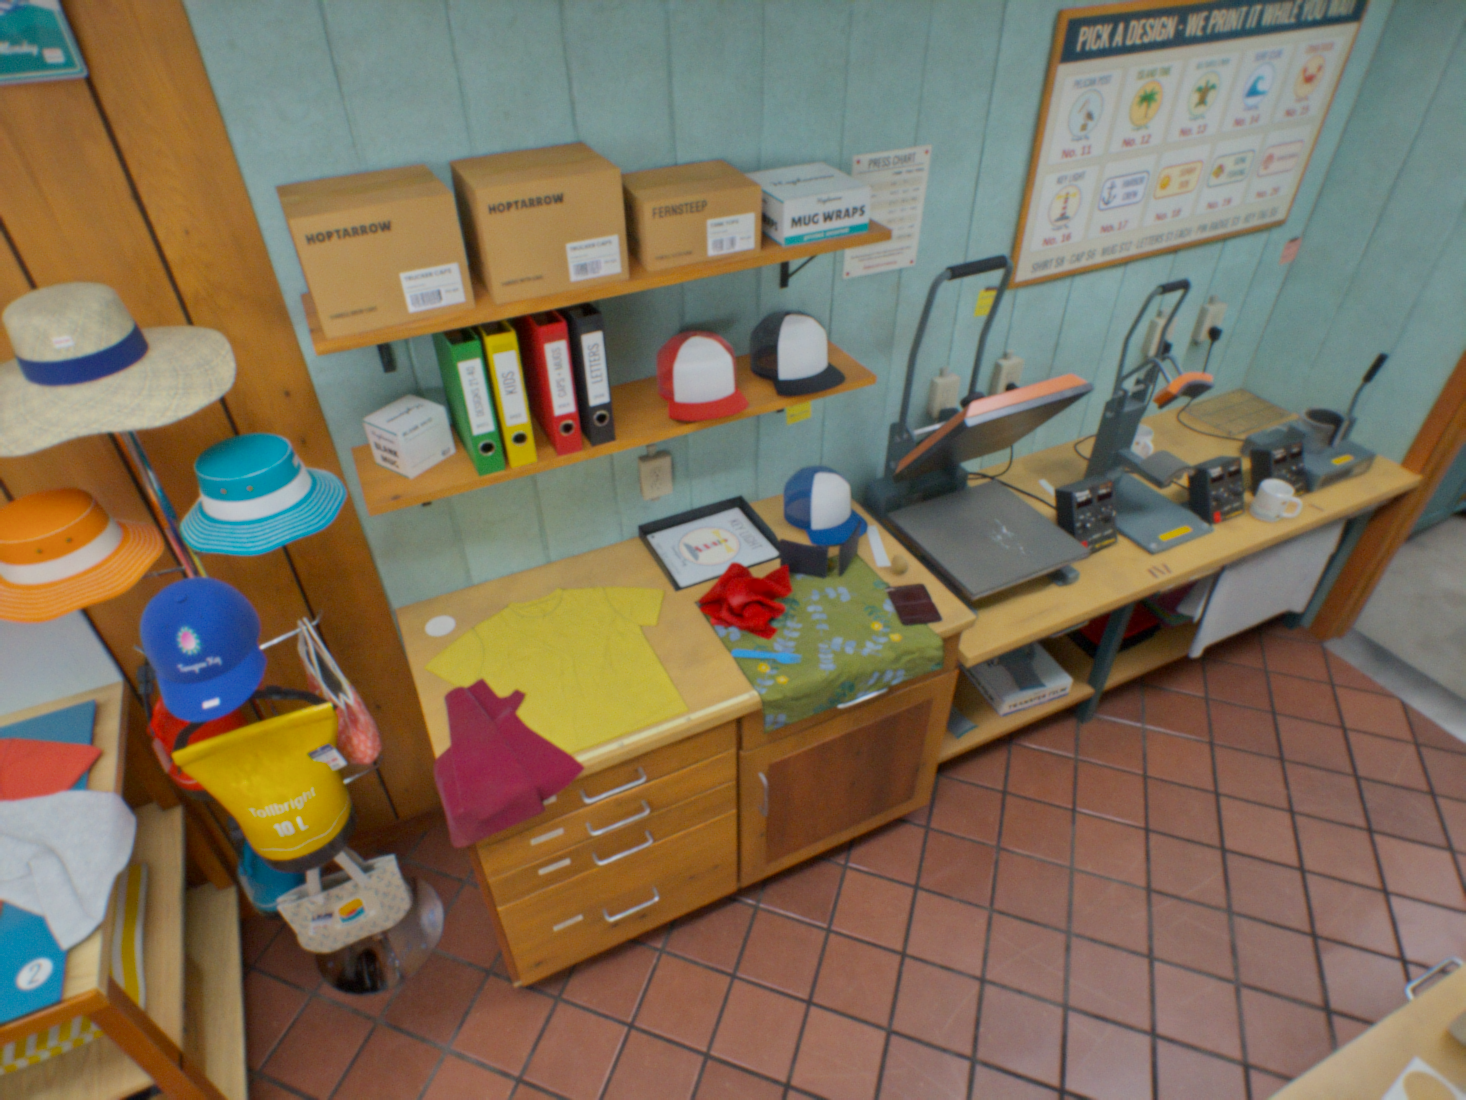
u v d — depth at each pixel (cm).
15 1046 165.0
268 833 169.3
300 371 173.6
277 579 196.8
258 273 160.7
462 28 152.8
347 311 148.0
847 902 241.7
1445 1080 126.4
